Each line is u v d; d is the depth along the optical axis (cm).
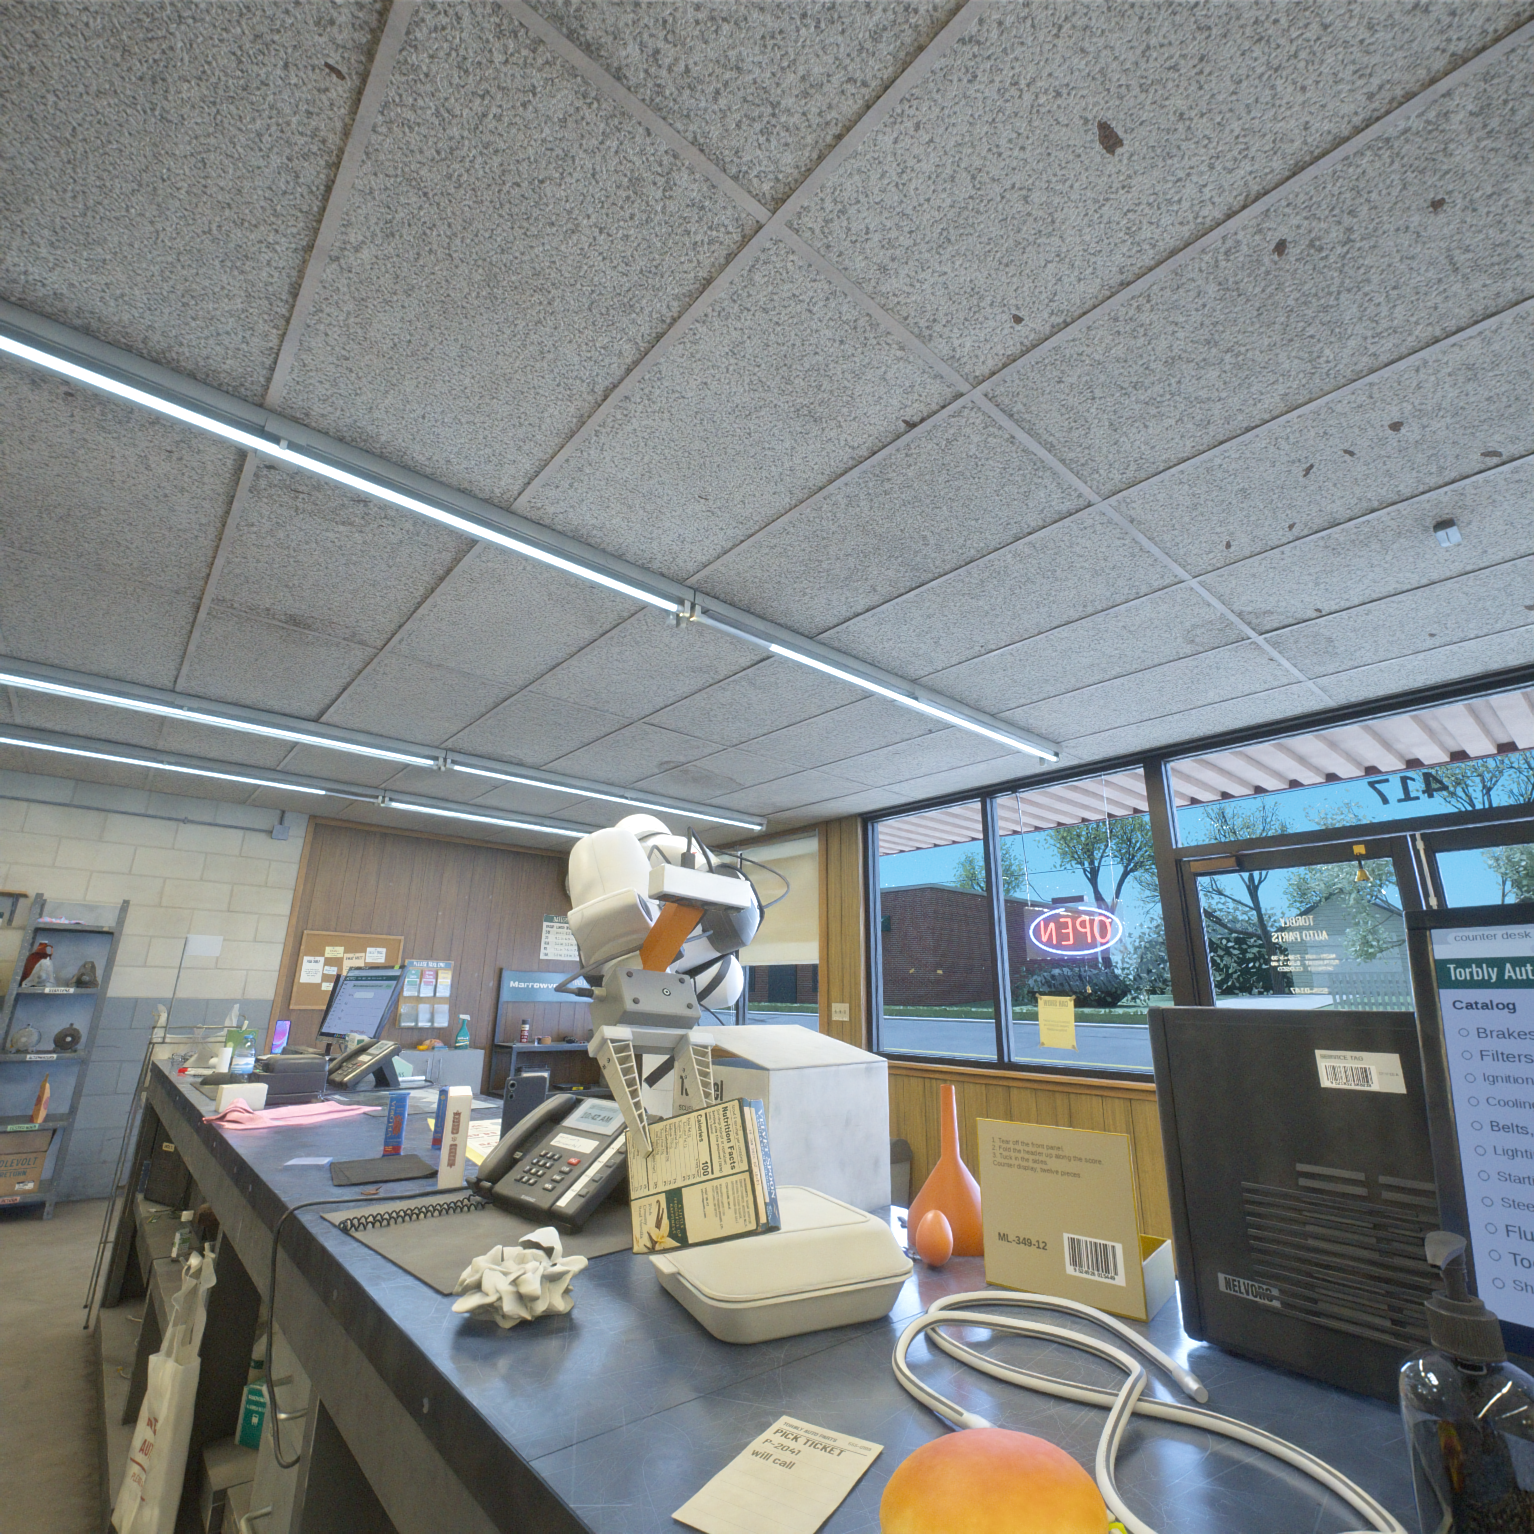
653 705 367.9
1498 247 138.9
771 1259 70.8
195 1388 132.1
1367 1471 50.9
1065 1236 81.1
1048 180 129.3
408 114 121.2
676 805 537.3
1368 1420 57.3
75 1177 478.1
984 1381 62.9
